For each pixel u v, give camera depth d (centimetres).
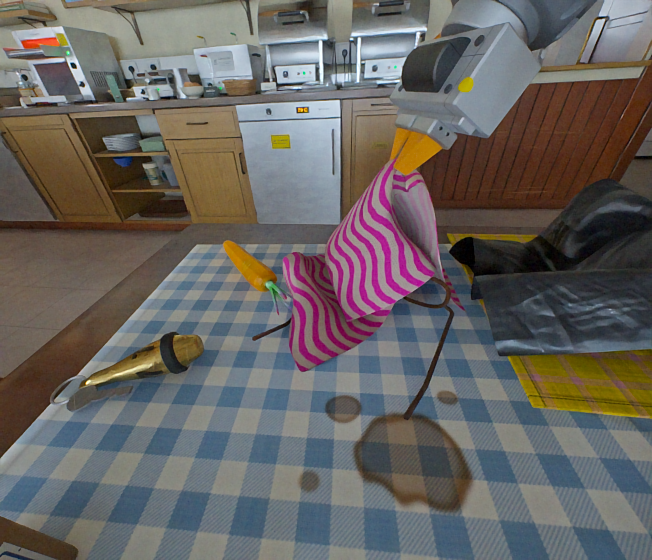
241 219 208.6
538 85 184.8
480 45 17.8
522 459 17.5
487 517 15.3
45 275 184.8
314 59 158.6
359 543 14.7
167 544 15.1
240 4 182.4
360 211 27.0
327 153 170.2
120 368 22.5
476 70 17.6
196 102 163.6
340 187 181.6
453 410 20.3
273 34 151.0
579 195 31.4
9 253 213.9
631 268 21.7
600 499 15.7
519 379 21.9
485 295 23.9
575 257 31.1
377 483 16.9
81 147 192.2
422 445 18.5
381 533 15.0
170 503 16.6
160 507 16.4
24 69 202.8
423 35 156.7
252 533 15.3
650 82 176.4
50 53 165.5
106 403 22.2
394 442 18.7
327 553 14.5
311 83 200.8
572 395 20.4
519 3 17.7
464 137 208.2
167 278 36.4
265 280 30.9
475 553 14.2
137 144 201.6
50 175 208.7
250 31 189.3
